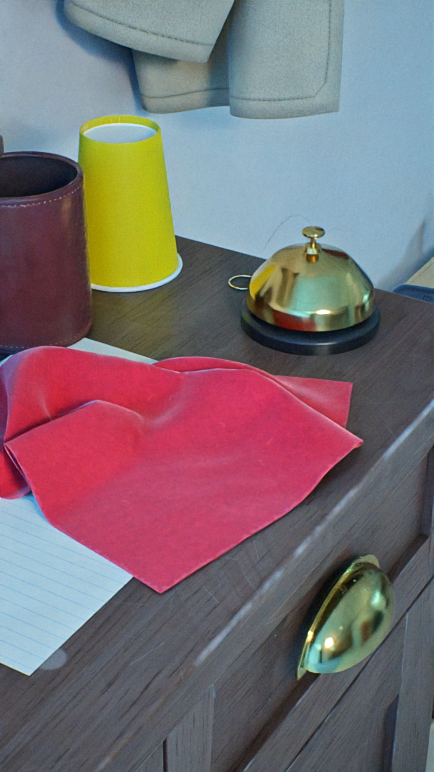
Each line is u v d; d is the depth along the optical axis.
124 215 0.885
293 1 1.094
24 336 0.823
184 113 1.320
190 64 1.193
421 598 0.945
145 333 0.858
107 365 0.775
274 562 0.666
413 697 0.996
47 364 0.765
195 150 1.357
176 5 1.054
